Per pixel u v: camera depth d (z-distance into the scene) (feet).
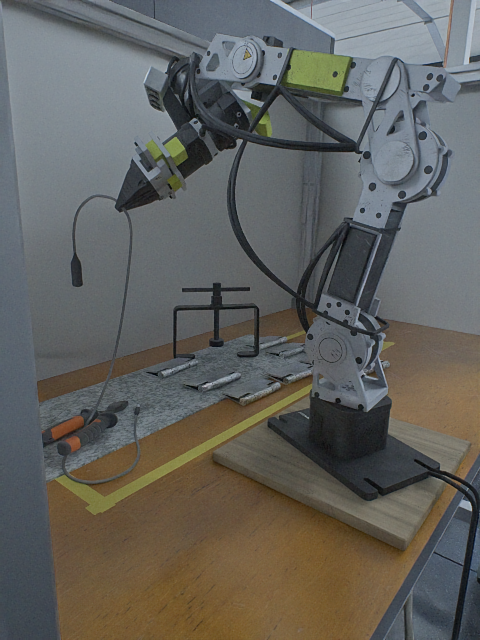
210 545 1.520
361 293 1.804
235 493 1.796
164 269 3.526
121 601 1.299
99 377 2.950
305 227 4.918
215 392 2.727
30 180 2.623
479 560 4.325
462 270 4.126
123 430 2.250
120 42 2.916
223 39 1.915
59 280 2.866
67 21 2.635
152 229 3.370
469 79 3.718
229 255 4.097
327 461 1.886
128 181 2.043
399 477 1.785
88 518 1.637
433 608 4.095
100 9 2.670
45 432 2.022
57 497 1.749
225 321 4.209
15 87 2.478
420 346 3.756
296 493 1.749
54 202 2.756
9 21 2.401
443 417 2.487
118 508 1.693
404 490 1.759
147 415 2.414
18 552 0.364
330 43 8.038
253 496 1.780
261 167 4.240
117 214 3.114
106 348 3.229
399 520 1.589
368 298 1.914
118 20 2.738
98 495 1.764
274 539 1.553
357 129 4.497
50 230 2.766
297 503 1.743
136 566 1.425
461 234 4.079
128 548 1.499
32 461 0.360
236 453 1.995
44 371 2.890
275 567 1.433
